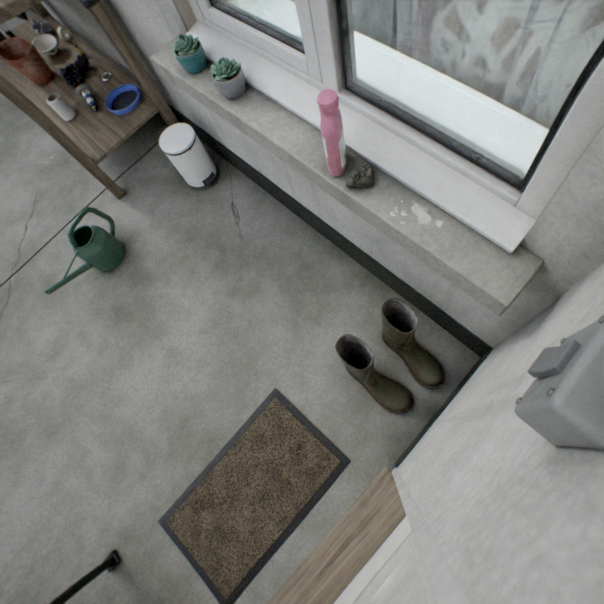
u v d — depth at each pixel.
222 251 1.827
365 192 0.901
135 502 1.478
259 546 1.357
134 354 1.702
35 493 1.545
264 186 1.866
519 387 0.569
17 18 2.735
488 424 0.573
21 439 1.635
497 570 0.244
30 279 1.934
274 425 1.501
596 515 0.203
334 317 1.631
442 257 0.816
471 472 0.462
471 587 0.257
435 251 0.823
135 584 1.378
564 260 0.739
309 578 1.303
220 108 1.089
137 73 1.683
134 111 1.882
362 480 1.397
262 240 1.818
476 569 0.268
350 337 1.246
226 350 1.648
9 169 2.246
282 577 1.319
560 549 0.208
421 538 0.455
